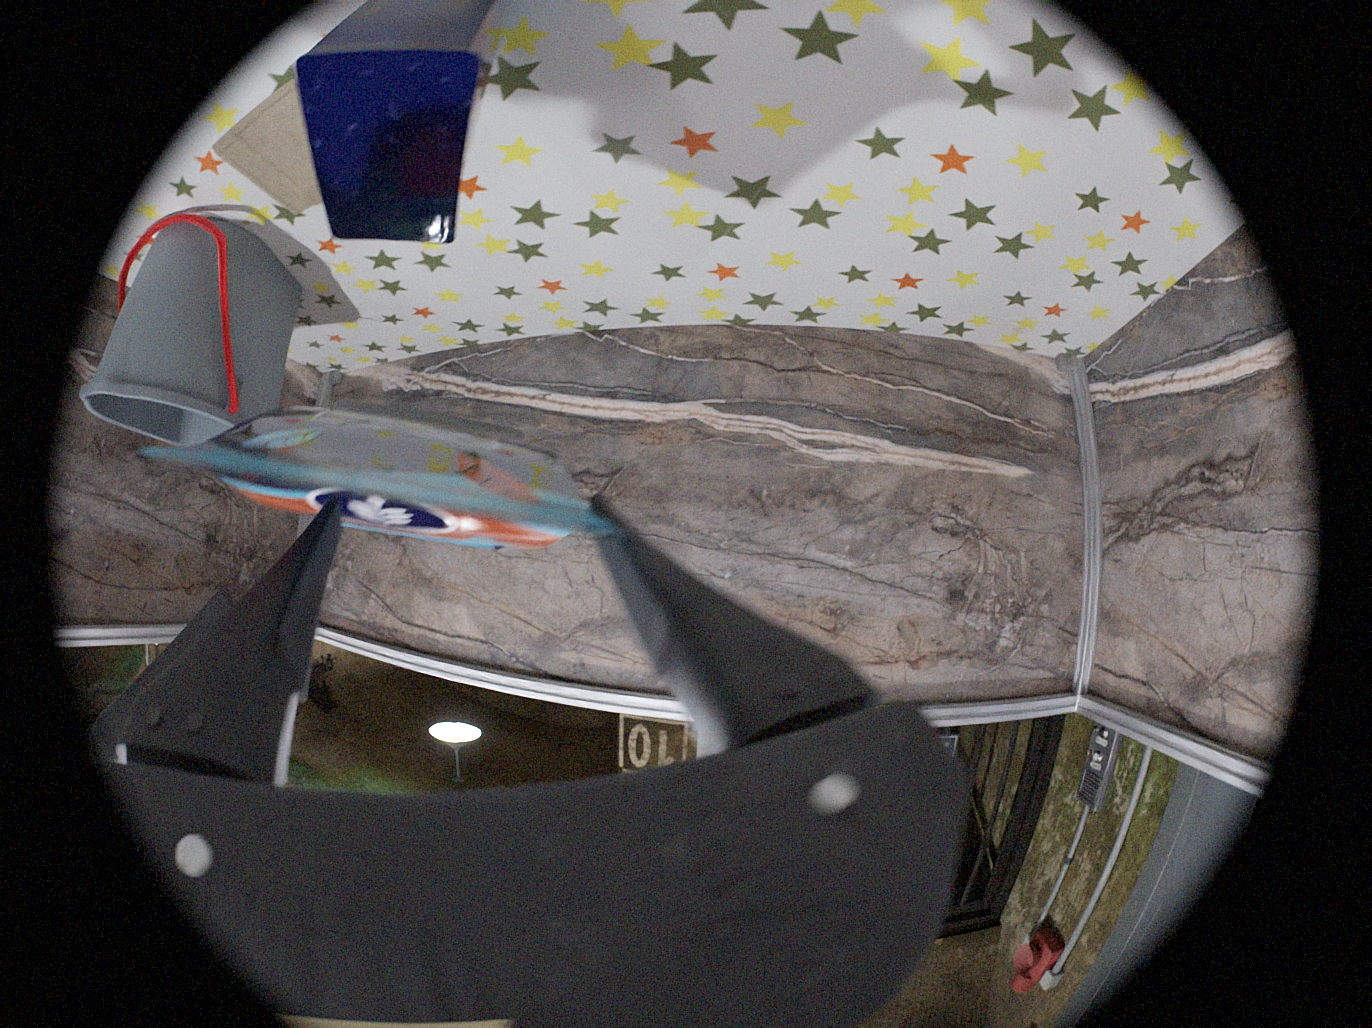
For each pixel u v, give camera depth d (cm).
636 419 79.7
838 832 5.4
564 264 60.9
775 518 74.5
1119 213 28.1
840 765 6.5
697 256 58.8
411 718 337.6
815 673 9.2
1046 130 23.1
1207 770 23.6
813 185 42.0
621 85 29.3
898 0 15.9
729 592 74.8
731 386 77.5
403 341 82.5
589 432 81.0
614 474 79.6
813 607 72.4
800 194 43.9
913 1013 67.4
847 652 70.8
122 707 7.2
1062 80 16.6
